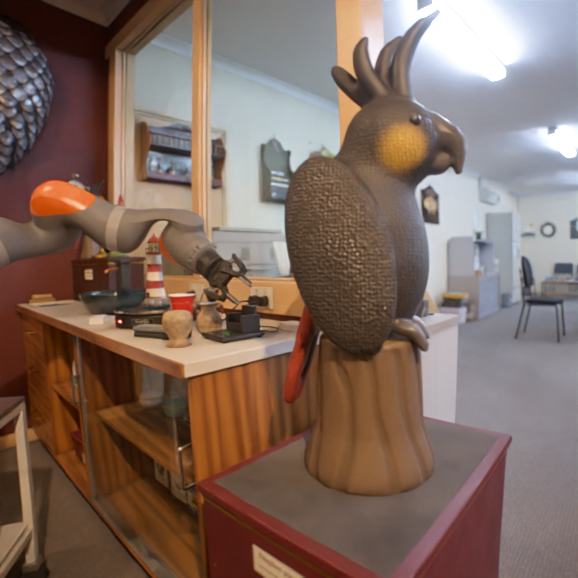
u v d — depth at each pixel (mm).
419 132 649
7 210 1995
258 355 946
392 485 652
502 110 4107
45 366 1720
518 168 6919
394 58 702
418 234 674
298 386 792
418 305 707
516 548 1238
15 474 1737
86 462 1397
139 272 1927
